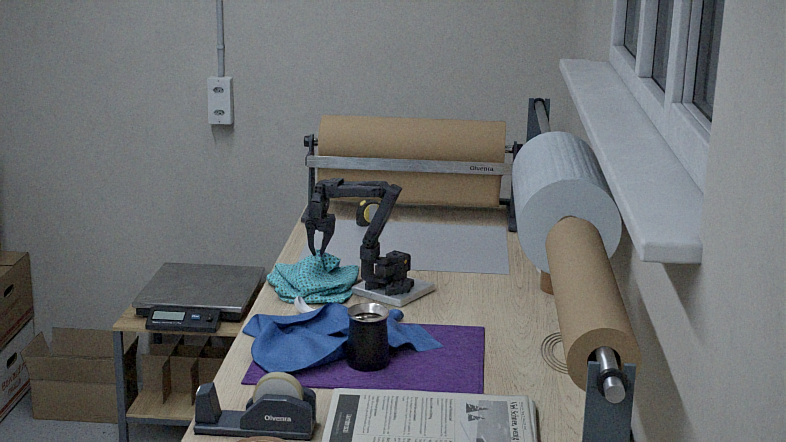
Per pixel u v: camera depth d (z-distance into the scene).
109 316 3.914
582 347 1.474
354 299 2.461
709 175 1.431
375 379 2.062
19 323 3.772
